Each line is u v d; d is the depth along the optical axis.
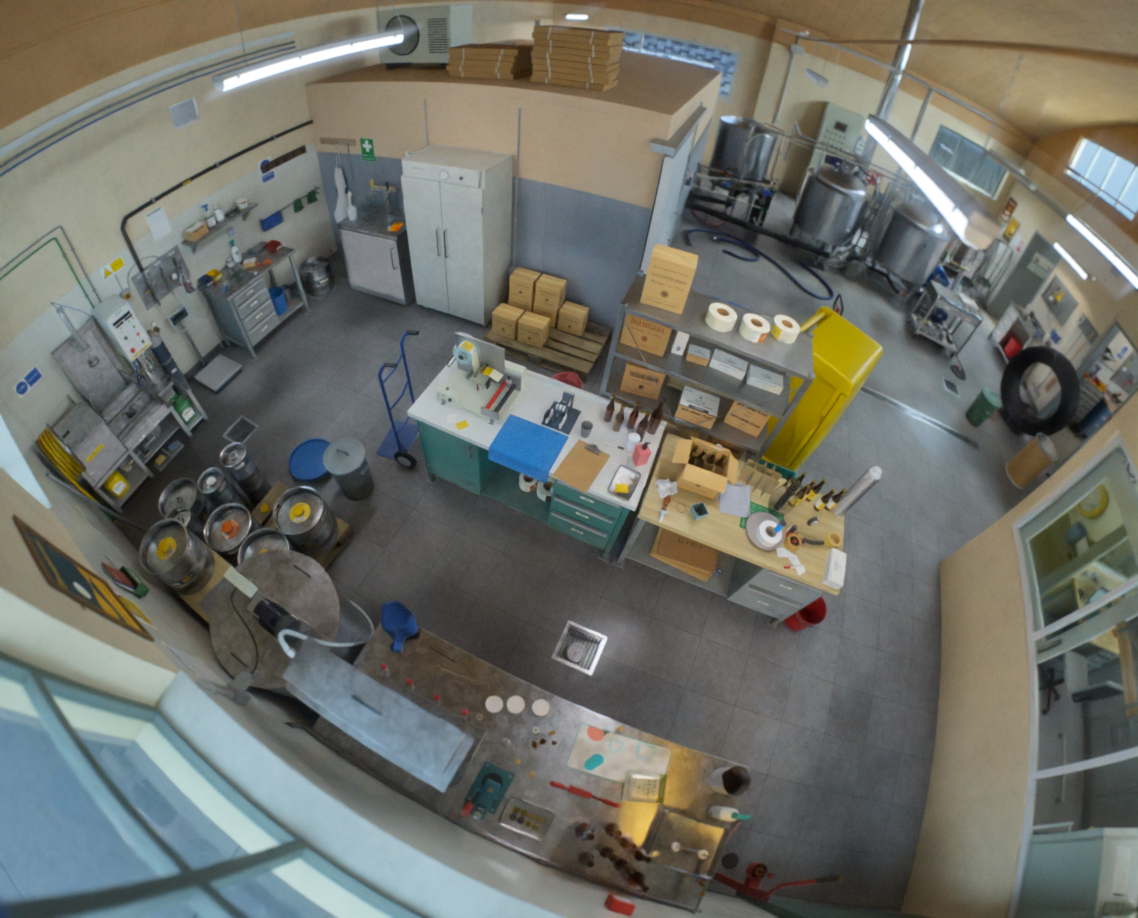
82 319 2.985
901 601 3.002
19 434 2.096
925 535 3.398
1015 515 2.356
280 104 3.998
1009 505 3.562
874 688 2.566
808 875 1.759
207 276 4.119
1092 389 3.831
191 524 2.799
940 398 4.657
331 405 4.237
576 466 2.792
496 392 3.042
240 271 4.245
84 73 2.015
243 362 4.608
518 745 1.795
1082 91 2.461
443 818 1.520
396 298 5.162
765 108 7.586
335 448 3.322
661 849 1.454
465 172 3.637
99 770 0.534
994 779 1.442
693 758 1.731
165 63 2.614
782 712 2.550
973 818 1.404
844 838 1.880
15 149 1.809
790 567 2.395
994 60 3.522
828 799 2.092
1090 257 3.423
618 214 3.917
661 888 1.334
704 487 2.675
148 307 3.623
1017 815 1.102
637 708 2.644
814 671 2.718
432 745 1.163
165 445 3.845
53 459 2.214
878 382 4.761
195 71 2.893
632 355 2.801
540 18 7.736
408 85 3.759
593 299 4.726
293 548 2.897
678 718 2.587
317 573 2.066
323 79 4.265
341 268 5.799
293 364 4.592
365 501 3.597
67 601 0.864
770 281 6.026
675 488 2.726
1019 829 1.024
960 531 3.397
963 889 1.089
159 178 3.172
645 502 2.700
